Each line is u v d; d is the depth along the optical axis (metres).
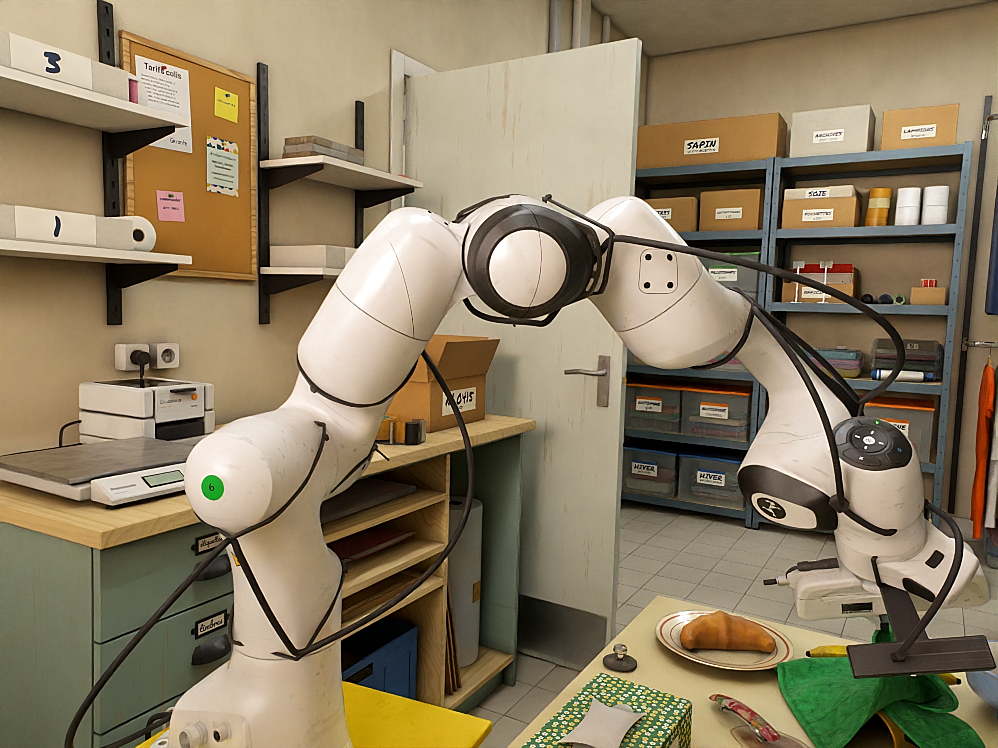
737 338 0.771
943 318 4.231
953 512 4.256
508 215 0.646
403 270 0.692
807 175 4.486
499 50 3.346
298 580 0.751
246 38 2.159
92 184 1.803
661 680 1.011
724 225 4.348
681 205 4.386
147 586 1.233
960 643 0.740
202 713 0.789
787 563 3.730
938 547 0.783
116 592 1.187
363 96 2.596
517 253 0.636
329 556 0.775
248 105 2.164
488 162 2.609
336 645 0.801
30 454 1.427
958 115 4.142
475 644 2.367
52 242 1.487
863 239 4.359
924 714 0.879
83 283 1.799
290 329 2.374
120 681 1.205
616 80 2.343
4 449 1.676
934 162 4.074
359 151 2.315
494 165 2.596
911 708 0.884
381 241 0.700
